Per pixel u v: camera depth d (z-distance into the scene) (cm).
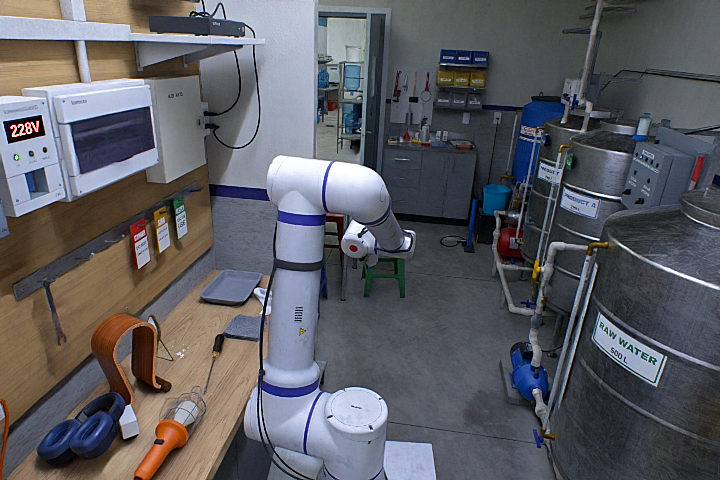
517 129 510.5
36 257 103.9
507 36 477.7
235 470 130.9
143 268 146.0
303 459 134.6
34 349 105.9
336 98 1395.5
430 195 499.7
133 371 129.1
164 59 131.8
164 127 138.3
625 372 147.7
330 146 876.8
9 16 88.1
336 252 434.8
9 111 83.8
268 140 178.3
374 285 378.5
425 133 502.7
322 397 118.9
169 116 140.4
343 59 1473.8
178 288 172.1
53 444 107.9
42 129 91.4
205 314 167.5
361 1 486.1
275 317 113.6
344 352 294.8
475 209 441.2
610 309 151.8
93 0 113.2
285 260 109.8
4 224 83.5
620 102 376.9
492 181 536.1
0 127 82.4
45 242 106.0
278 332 113.5
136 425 112.0
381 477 120.3
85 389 126.5
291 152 178.7
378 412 114.0
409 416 246.1
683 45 289.4
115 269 132.2
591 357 161.9
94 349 116.1
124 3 124.6
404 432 235.8
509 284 390.3
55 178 96.1
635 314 142.2
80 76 110.1
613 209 251.7
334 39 1455.4
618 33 394.8
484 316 341.7
